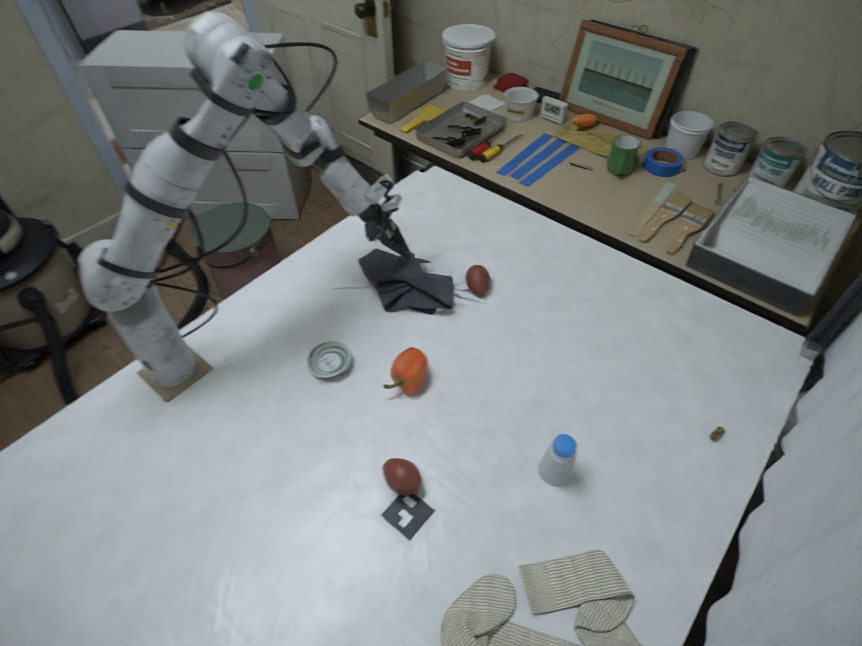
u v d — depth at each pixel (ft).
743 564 2.754
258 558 2.889
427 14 7.139
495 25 6.562
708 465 3.209
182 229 8.682
